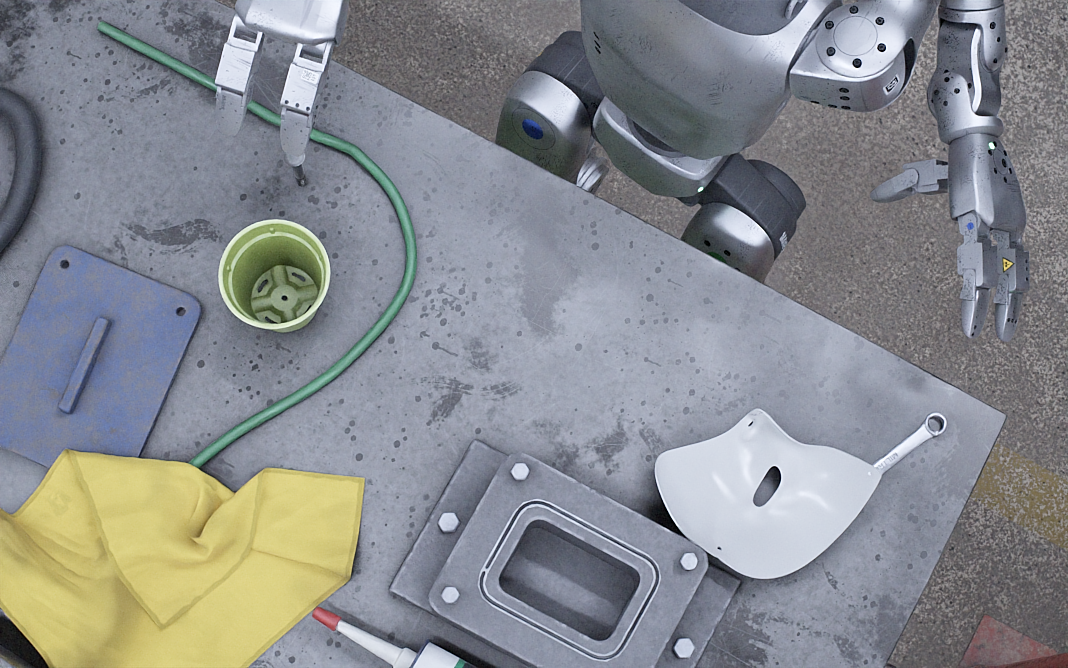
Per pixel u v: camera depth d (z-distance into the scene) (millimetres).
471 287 1604
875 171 2567
